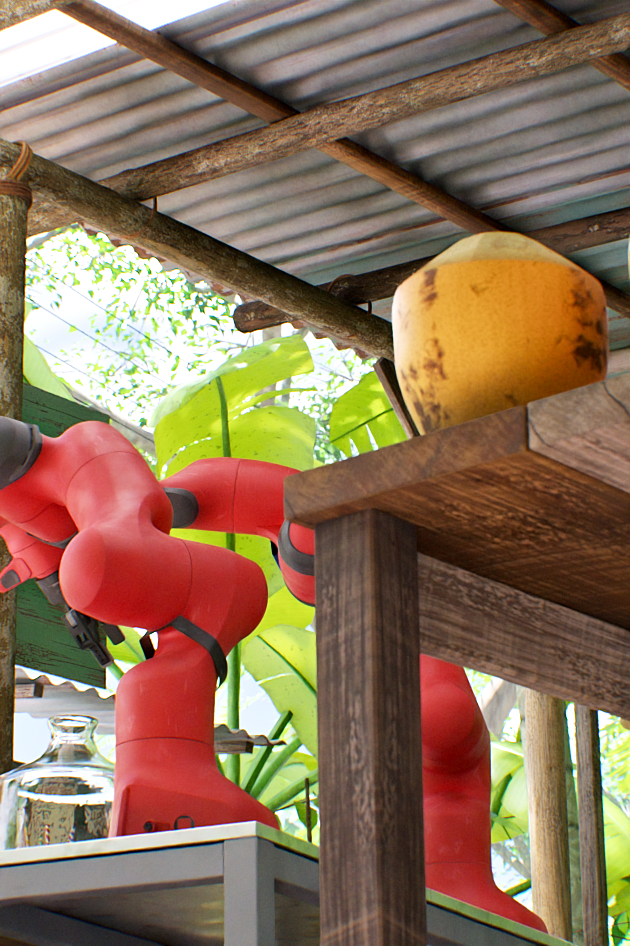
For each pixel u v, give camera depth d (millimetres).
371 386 6825
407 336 1617
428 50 4116
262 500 3633
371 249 4944
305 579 3589
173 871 2526
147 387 28073
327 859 1539
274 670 7443
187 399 5866
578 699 1792
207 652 2805
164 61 4124
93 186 4421
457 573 1698
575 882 6330
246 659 7438
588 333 1606
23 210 4256
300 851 2576
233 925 2475
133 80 4264
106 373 27689
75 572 2779
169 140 4488
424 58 4133
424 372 1604
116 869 2556
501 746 6944
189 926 2979
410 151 4505
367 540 1584
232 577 2856
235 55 4176
